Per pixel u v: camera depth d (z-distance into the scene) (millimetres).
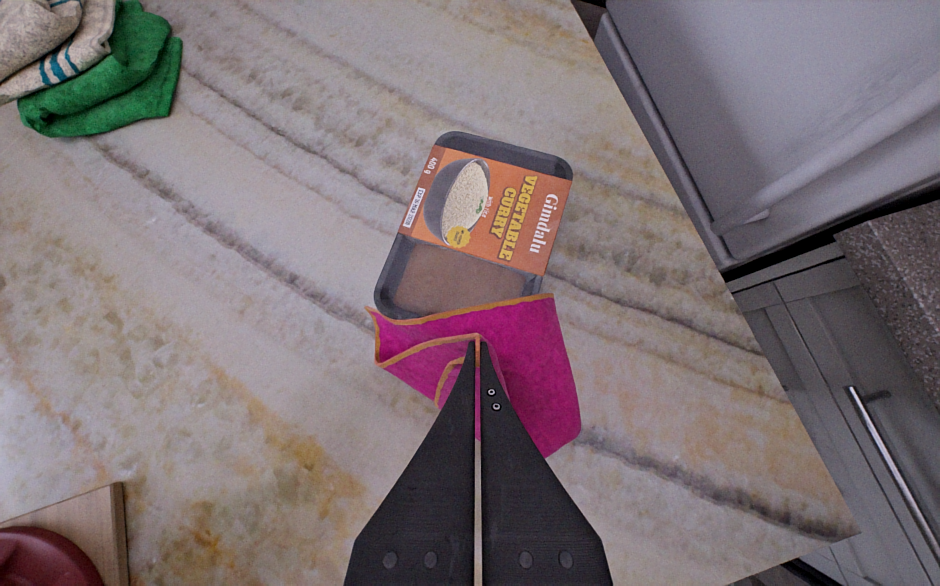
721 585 259
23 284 347
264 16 419
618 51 634
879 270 341
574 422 273
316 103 384
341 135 372
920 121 276
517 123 365
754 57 392
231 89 394
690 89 494
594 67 378
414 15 408
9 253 356
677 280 316
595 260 325
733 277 836
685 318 308
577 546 103
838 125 332
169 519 288
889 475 425
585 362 303
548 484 119
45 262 351
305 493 288
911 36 268
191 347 323
